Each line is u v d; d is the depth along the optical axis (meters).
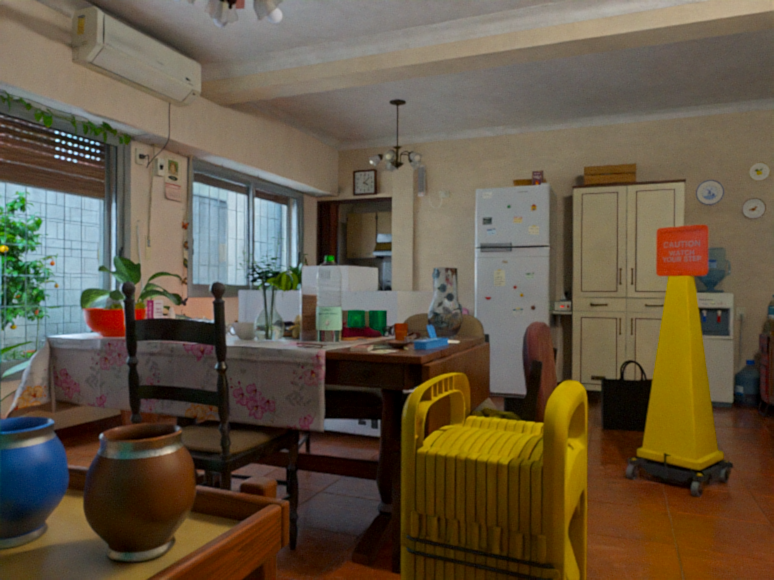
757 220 5.023
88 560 0.452
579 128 5.573
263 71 4.167
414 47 3.737
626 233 5.328
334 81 4.065
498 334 5.170
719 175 5.130
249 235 5.524
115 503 0.430
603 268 5.096
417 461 0.912
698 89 4.711
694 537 2.240
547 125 5.661
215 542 0.436
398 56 3.785
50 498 0.482
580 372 5.166
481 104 5.123
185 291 4.662
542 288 5.027
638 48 3.929
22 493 0.462
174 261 4.545
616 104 5.099
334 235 6.657
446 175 6.070
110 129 3.656
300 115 5.477
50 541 0.486
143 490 0.435
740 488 2.809
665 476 2.822
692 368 2.818
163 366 2.130
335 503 2.576
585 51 3.532
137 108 3.831
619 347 5.048
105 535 0.437
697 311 2.916
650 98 4.936
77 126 3.724
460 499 0.881
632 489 2.784
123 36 3.462
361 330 2.337
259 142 5.121
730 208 5.099
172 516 0.449
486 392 2.500
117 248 4.043
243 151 4.906
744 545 2.171
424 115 5.453
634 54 4.029
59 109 3.475
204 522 0.527
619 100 4.993
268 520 0.493
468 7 3.378
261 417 1.974
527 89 4.737
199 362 2.069
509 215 5.133
